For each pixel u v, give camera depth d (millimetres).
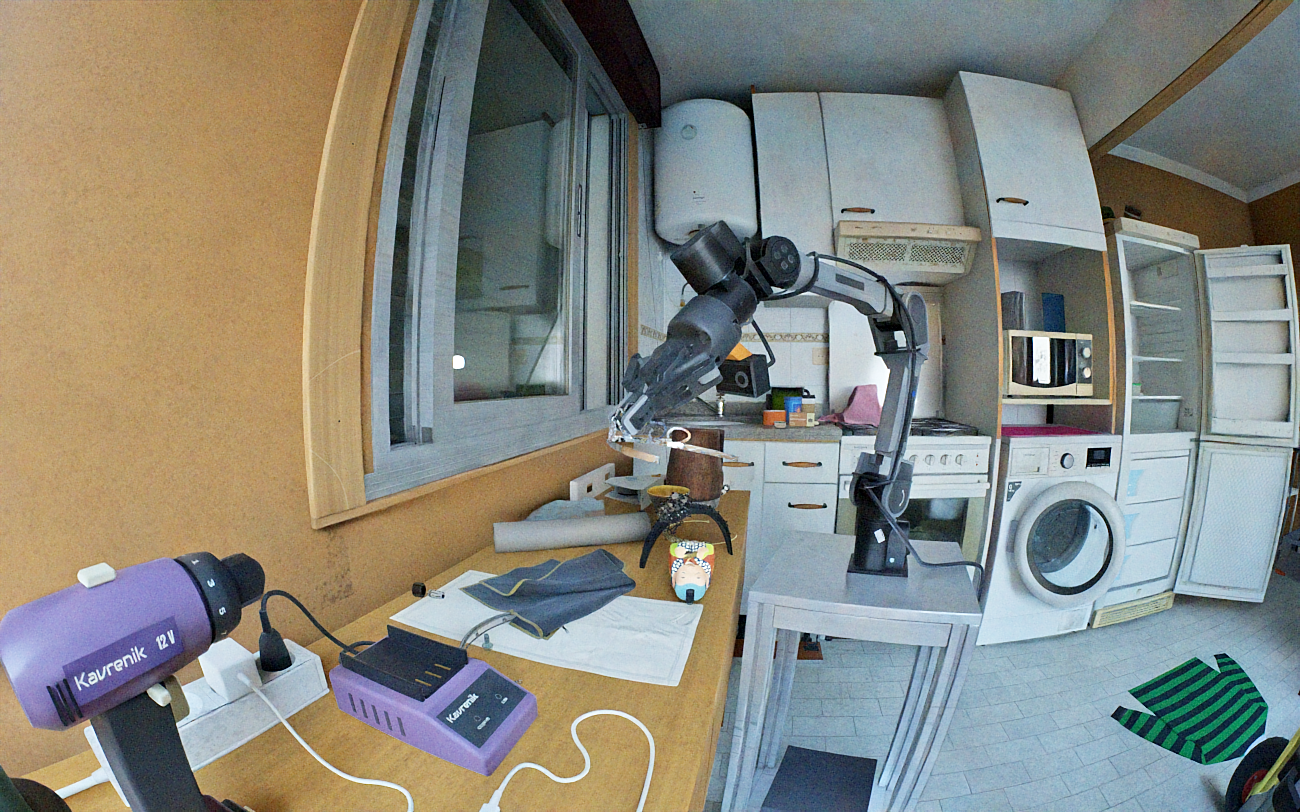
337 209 480
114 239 228
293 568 433
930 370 1951
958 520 1551
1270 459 640
